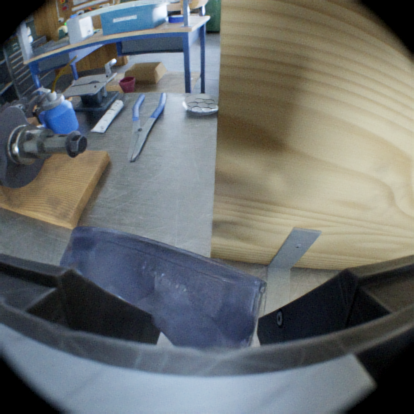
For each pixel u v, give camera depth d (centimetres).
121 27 115.4
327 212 17.8
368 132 10.9
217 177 16.9
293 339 5.9
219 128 13.4
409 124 9.2
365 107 9.7
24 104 54.9
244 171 15.9
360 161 12.8
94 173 35.2
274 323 8.1
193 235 31.1
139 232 31.3
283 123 12.2
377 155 11.9
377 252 22.0
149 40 129.0
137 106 48.8
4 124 23.2
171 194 35.1
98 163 36.4
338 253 23.3
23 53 119.8
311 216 18.6
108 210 33.4
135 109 47.5
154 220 32.5
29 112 48.3
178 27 113.9
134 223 32.2
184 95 53.3
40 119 43.4
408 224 16.6
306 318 5.2
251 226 21.5
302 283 26.7
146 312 9.0
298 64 9.1
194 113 47.7
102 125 45.4
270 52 8.9
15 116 25.2
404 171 12.1
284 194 17.1
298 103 10.9
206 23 380.1
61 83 273.4
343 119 10.8
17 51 173.5
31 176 32.4
